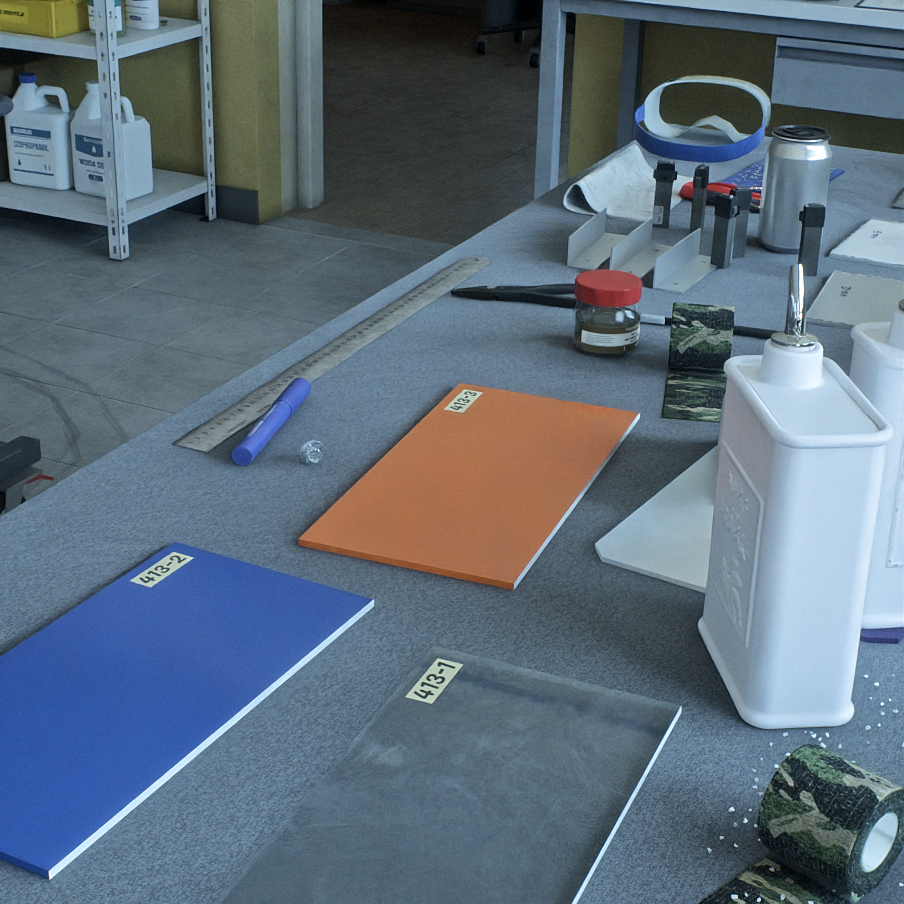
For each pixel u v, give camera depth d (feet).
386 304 5.037
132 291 13.624
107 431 11.059
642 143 6.799
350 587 3.441
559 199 6.140
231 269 14.204
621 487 3.911
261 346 12.561
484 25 24.439
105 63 13.636
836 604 2.915
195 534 3.638
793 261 5.531
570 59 22.828
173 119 15.419
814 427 2.823
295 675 3.128
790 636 2.930
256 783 2.817
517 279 5.285
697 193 5.722
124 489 3.832
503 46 23.545
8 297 13.411
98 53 13.630
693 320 4.498
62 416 11.265
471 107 20.015
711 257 5.452
